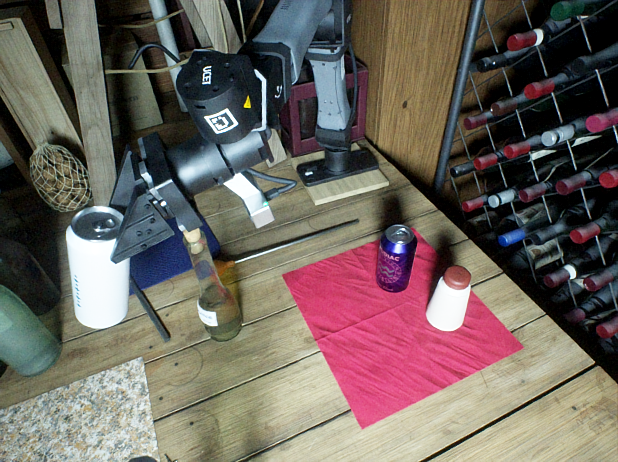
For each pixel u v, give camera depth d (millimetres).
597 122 677
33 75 844
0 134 850
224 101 353
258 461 527
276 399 585
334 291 719
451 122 1084
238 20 1188
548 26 775
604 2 679
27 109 883
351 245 799
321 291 720
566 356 613
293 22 490
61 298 732
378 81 1001
